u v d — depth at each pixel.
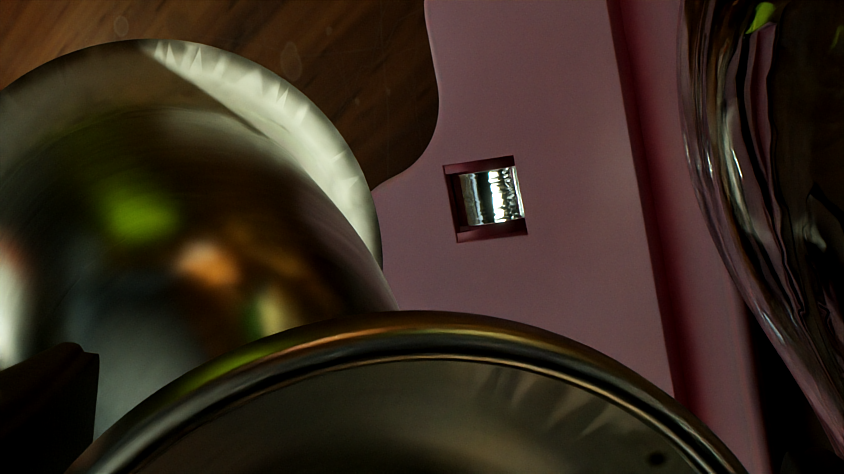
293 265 0.124
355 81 0.247
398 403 0.080
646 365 0.205
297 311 0.121
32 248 0.139
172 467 0.078
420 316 0.075
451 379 0.079
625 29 0.202
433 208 0.217
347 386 0.078
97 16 0.286
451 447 0.082
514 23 0.205
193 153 0.143
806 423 0.207
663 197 0.204
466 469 0.083
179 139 0.149
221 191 0.132
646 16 0.199
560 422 0.081
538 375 0.079
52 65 0.172
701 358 0.206
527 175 0.208
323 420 0.080
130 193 0.135
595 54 0.200
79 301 0.126
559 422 0.081
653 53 0.200
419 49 0.236
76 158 0.152
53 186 0.148
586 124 0.202
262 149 0.153
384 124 0.245
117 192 0.136
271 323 0.120
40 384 0.092
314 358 0.073
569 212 0.206
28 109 0.171
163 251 0.125
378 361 0.073
